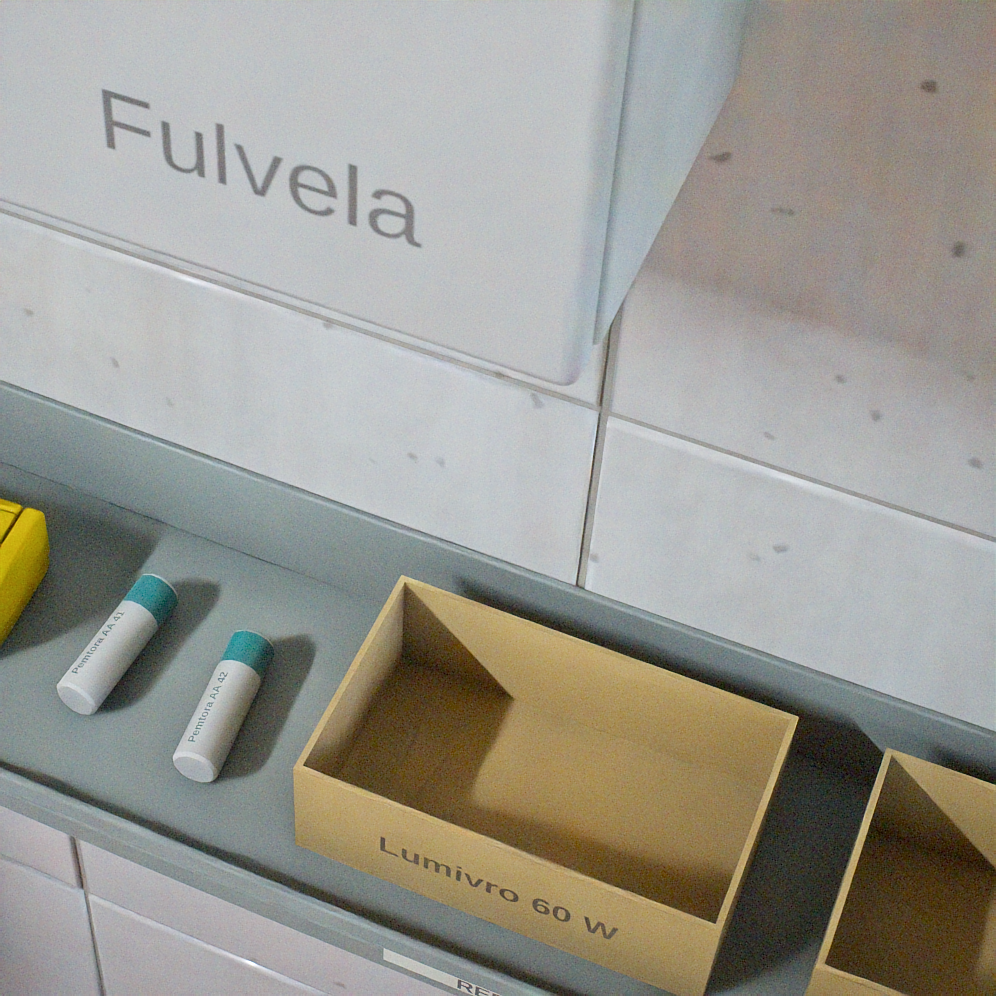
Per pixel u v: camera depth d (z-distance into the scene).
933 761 0.590
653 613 0.601
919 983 0.557
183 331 0.606
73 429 0.655
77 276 0.609
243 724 0.613
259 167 0.384
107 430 0.647
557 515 0.591
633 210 0.389
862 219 0.479
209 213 0.397
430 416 0.586
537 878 0.543
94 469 0.664
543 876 0.541
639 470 0.565
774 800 0.601
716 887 0.577
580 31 0.333
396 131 0.364
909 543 0.541
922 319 0.491
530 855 0.540
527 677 0.612
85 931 0.910
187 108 0.381
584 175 0.353
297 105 0.369
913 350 0.498
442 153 0.363
